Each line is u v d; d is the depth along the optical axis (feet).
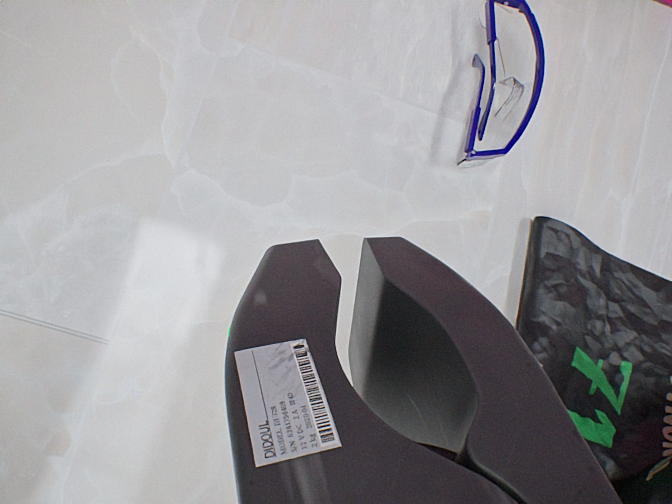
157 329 1.241
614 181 1.519
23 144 1.260
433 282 0.432
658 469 1.203
